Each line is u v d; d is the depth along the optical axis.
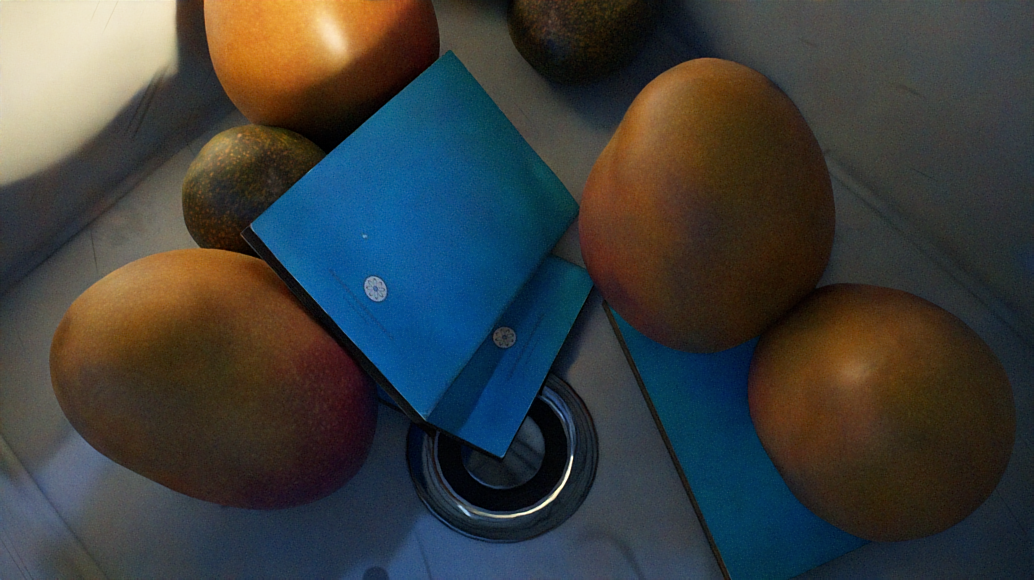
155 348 0.345
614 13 0.496
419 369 0.415
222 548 0.441
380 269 0.418
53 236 0.501
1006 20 0.395
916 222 0.521
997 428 0.339
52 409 0.465
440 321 0.431
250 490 0.377
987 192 0.468
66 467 0.453
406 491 0.457
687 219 0.378
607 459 0.467
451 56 0.487
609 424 0.474
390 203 0.432
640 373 0.474
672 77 0.384
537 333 0.483
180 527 0.445
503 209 0.478
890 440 0.333
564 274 0.497
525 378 0.473
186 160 0.527
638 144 0.385
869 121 0.500
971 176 0.470
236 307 0.370
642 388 0.477
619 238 0.405
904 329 0.348
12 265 0.492
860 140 0.514
